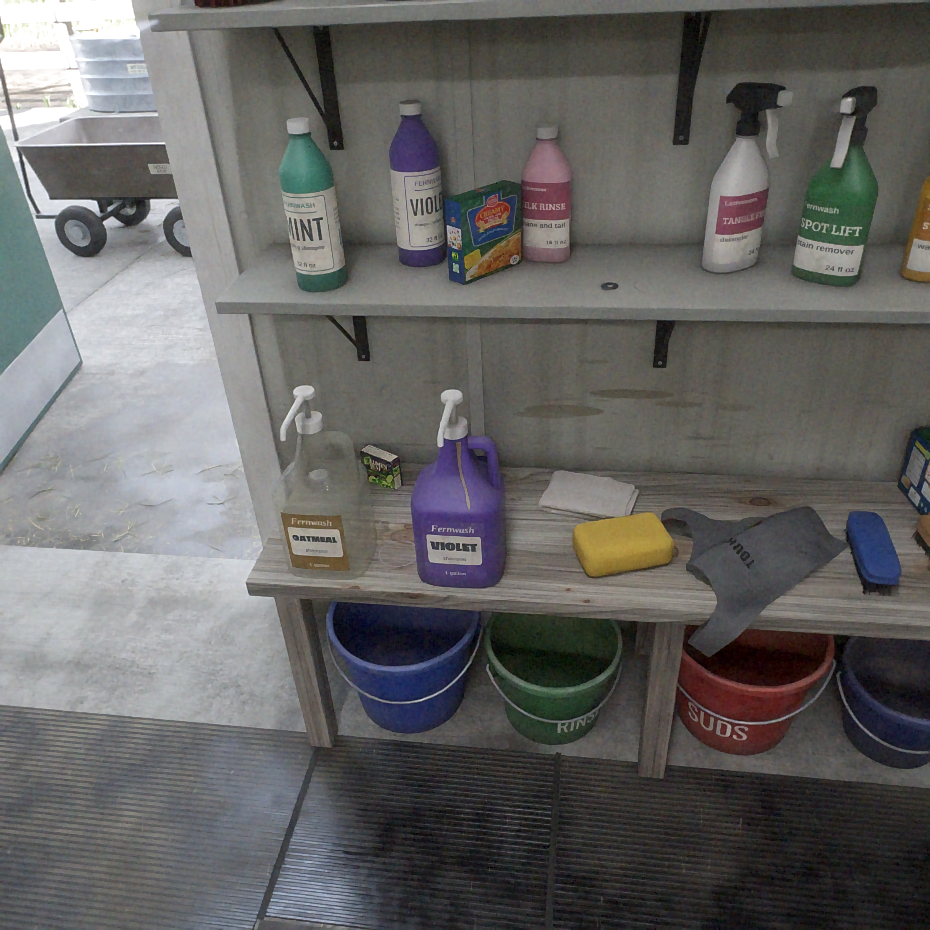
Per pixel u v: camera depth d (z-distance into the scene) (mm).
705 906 1430
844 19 1201
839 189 1168
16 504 2527
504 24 1267
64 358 3139
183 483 2577
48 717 1840
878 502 1568
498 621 1743
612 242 1434
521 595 1406
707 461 1658
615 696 1814
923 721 1502
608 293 1256
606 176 1373
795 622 1341
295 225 1260
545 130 1264
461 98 1334
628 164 1357
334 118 1377
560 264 1364
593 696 1633
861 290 1220
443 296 1277
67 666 1966
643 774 1640
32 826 1619
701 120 1304
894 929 1383
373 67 1328
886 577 1335
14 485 2614
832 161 1131
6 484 2621
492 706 1808
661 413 1611
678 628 1405
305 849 1552
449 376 1631
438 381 1641
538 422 1662
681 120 1304
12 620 2105
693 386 1568
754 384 1548
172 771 1708
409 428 1714
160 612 2103
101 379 3190
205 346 3389
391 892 1476
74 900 1492
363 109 1367
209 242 1527
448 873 1500
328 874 1510
